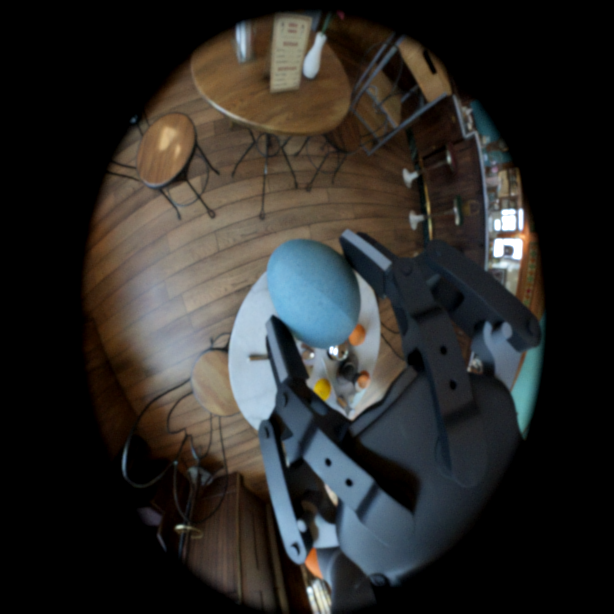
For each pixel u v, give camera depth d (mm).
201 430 943
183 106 424
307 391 70
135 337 598
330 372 459
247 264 933
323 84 259
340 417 62
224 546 518
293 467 58
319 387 388
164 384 754
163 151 272
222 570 357
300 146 898
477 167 721
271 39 105
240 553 515
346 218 1192
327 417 54
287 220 991
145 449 642
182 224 674
